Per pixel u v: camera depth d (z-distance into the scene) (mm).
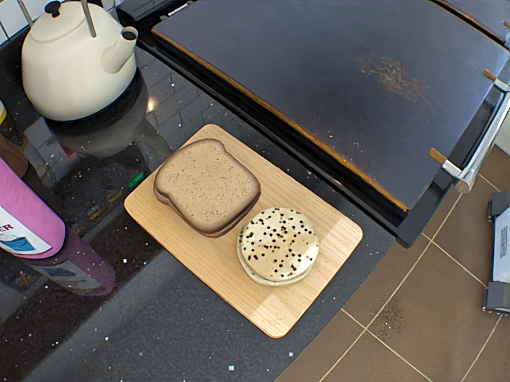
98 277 452
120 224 487
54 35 456
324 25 625
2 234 375
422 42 613
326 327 1277
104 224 486
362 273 454
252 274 419
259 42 601
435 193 508
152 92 594
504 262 1193
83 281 448
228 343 416
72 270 455
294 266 404
